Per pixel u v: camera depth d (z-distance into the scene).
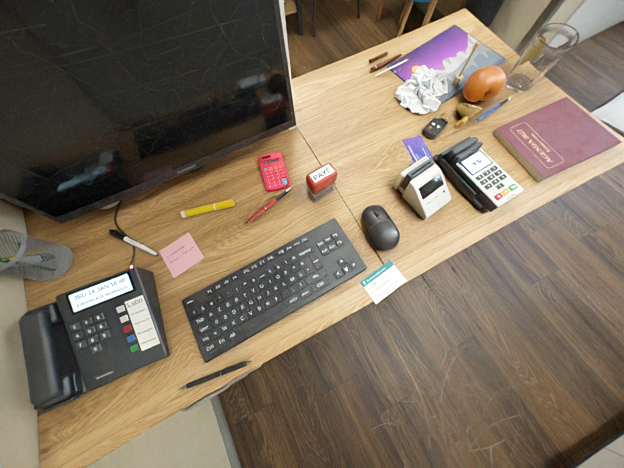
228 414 1.098
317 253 0.560
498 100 0.719
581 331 1.197
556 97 0.717
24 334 0.460
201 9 0.348
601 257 1.315
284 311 0.519
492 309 1.232
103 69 0.351
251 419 1.091
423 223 0.594
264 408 1.104
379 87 0.742
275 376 1.146
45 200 0.458
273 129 0.565
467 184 0.595
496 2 1.419
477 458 1.040
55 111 0.365
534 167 0.621
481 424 1.077
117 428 0.466
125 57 0.351
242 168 0.652
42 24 0.302
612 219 1.384
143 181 0.515
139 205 0.620
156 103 0.412
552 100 0.714
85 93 0.363
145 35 0.343
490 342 1.183
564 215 1.396
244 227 0.597
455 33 0.808
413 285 1.277
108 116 0.396
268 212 0.609
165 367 0.498
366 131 0.688
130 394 0.483
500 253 1.327
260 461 1.042
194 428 0.870
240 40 0.396
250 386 1.133
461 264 1.310
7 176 0.405
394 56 0.767
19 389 0.478
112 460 0.571
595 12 1.601
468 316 1.223
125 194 0.520
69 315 0.483
